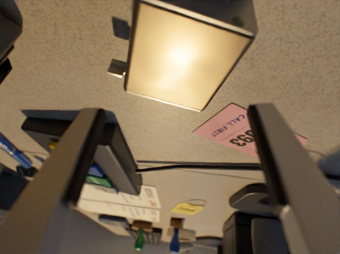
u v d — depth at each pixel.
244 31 0.074
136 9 0.073
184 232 0.648
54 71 0.147
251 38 0.076
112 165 0.218
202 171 0.260
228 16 0.075
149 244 1.108
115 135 0.191
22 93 0.173
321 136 0.169
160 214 0.515
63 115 0.193
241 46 0.079
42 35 0.123
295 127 0.164
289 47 0.109
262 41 0.108
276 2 0.092
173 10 0.072
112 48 0.124
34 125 0.196
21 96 0.177
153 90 0.105
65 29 0.118
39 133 0.193
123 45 0.121
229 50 0.081
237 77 0.130
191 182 0.297
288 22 0.099
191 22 0.074
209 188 0.309
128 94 0.157
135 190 0.285
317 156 0.195
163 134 0.198
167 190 0.344
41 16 0.113
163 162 0.252
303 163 0.050
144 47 0.085
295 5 0.092
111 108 0.174
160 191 0.354
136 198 0.408
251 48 0.112
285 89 0.133
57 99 0.174
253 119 0.062
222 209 0.399
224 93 0.143
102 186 0.281
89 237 1.129
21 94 0.175
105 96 0.162
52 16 0.112
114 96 0.161
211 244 0.806
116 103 0.168
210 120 0.169
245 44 0.078
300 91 0.133
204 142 0.201
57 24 0.116
